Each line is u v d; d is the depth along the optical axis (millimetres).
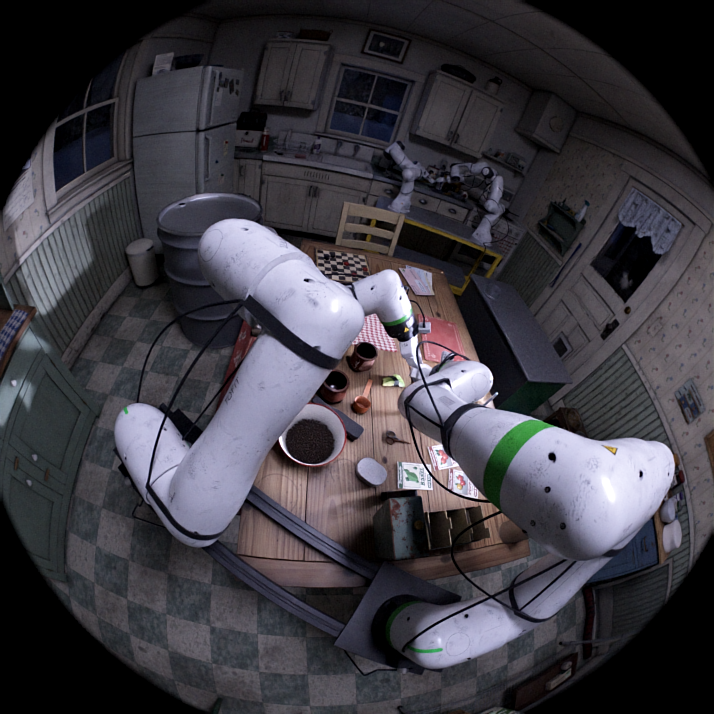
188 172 1580
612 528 143
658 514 798
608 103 992
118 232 1571
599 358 1799
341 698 643
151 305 1831
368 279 732
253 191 2439
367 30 1518
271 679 655
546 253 2487
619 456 182
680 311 1078
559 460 211
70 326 1240
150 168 1470
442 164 2730
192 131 1348
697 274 891
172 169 1529
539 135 2034
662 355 1233
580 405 1940
